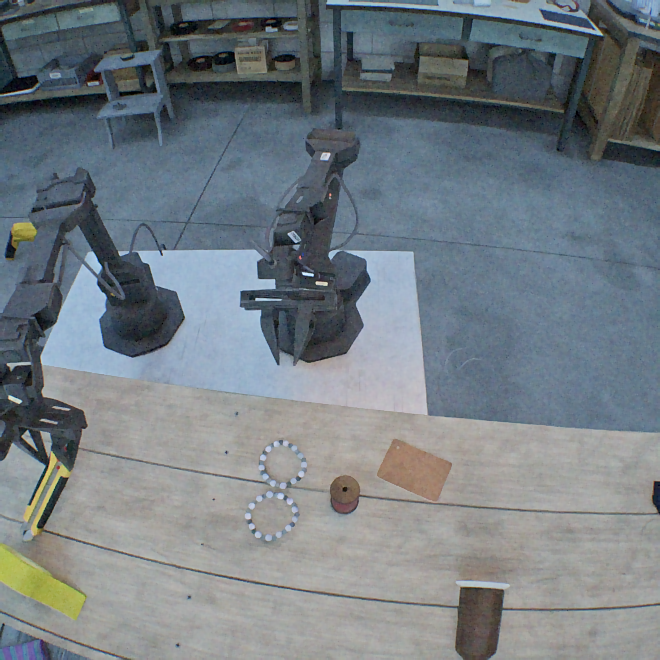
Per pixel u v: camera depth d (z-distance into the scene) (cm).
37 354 58.5
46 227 70.0
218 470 73.3
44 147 301.2
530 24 215.0
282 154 275.4
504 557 63.3
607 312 197.4
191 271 122.7
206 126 300.5
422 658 55.6
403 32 235.1
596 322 194.3
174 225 240.0
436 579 62.1
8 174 284.0
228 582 62.8
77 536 66.5
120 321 104.1
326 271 99.4
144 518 68.5
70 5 250.3
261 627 59.0
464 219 235.8
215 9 300.2
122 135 301.1
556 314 197.6
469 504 68.6
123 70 306.7
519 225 232.6
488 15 216.5
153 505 69.8
